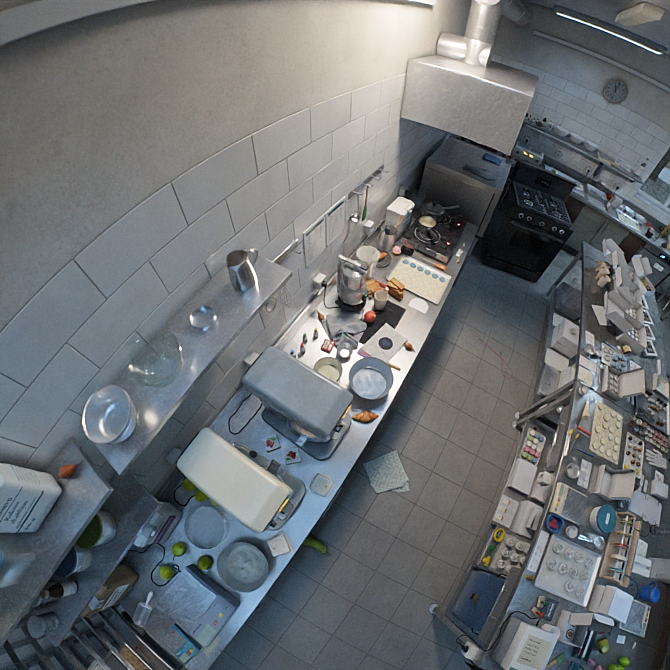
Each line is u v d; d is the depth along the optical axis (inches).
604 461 53.41
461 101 50.34
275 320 60.14
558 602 38.11
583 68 86.40
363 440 58.45
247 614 39.87
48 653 27.66
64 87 12.27
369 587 68.55
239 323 34.11
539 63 96.84
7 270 14.82
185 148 24.17
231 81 23.53
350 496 83.13
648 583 36.74
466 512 79.54
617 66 76.40
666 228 98.30
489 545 62.82
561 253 143.27
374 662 56.07
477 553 65.36
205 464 37.11
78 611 23.82
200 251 33.47
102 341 26.05
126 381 29.80
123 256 24.28
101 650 46.42
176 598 37.59
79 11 9.52
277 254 48.97
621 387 61.91
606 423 57.91
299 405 42.21
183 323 34.00
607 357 68.35
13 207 13.45
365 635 60.67
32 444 21.19
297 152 39.00
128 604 37.94
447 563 71.57
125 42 13.60
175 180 25.19
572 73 91.16
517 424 91.46
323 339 70.38
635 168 102.17
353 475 86.52
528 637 31.93
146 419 27.71
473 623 48.36
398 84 51.59
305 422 41.26
